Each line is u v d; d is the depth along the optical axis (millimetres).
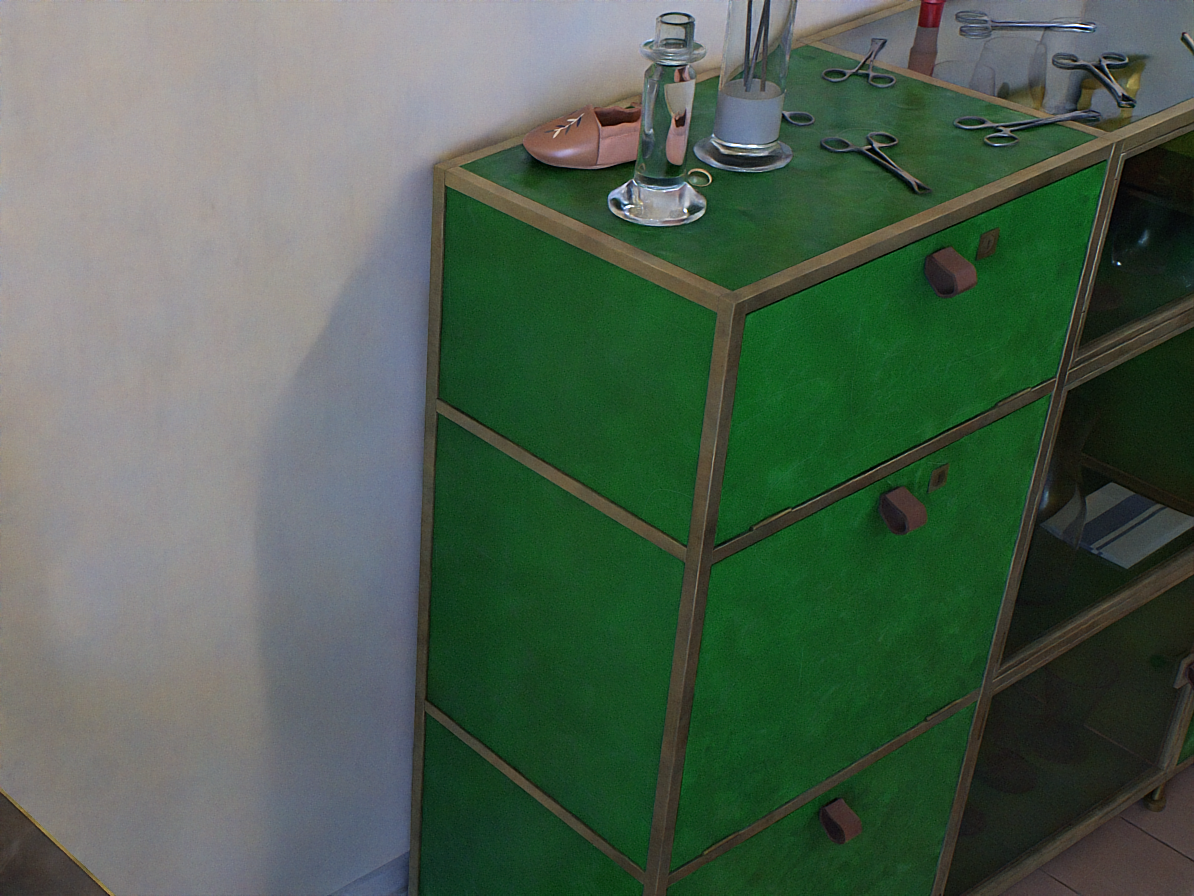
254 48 1590
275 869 2108
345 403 1841
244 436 1784
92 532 1729
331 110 1667
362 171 1720
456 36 1712
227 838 2036
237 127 1617
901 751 1971
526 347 1706
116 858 1947
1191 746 2435
